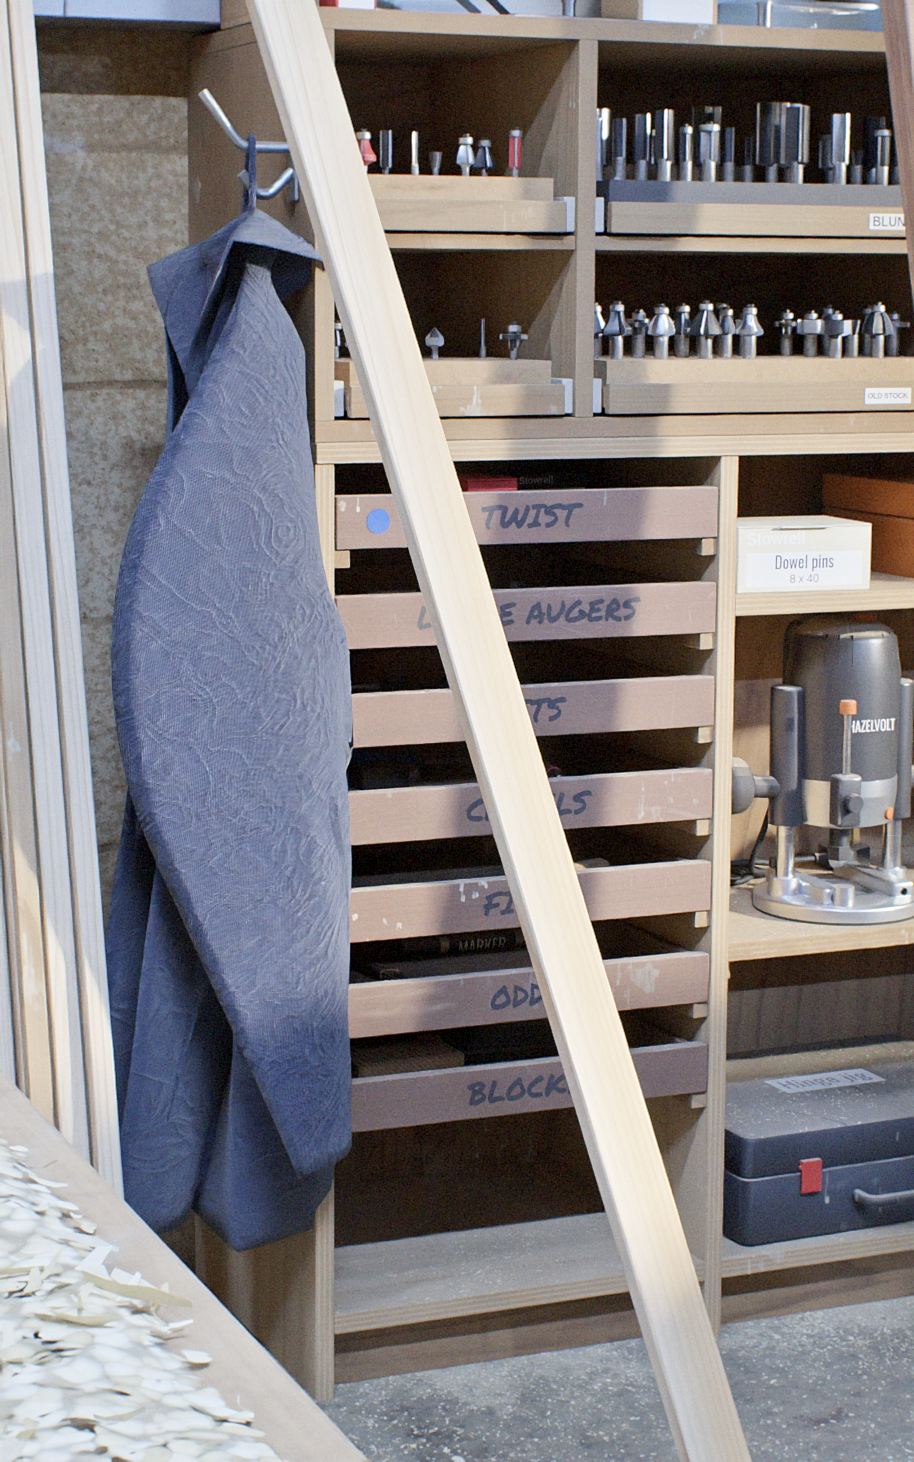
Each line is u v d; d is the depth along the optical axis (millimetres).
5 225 2384
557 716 2563
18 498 2384
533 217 2484
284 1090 2392
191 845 2362
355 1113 2537
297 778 2379
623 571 2768
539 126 2572
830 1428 2505
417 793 2519
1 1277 315
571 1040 2085
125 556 2319
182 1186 2489
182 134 2727
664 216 2533
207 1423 277
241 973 2377
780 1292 2773
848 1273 2801
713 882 2649
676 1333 2076
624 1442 2473
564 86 2519
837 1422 2518
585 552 2871
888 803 2778
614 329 2576
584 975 2097
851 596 2666
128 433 2746
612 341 2579
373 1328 2572
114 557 2756
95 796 2781
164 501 2323
